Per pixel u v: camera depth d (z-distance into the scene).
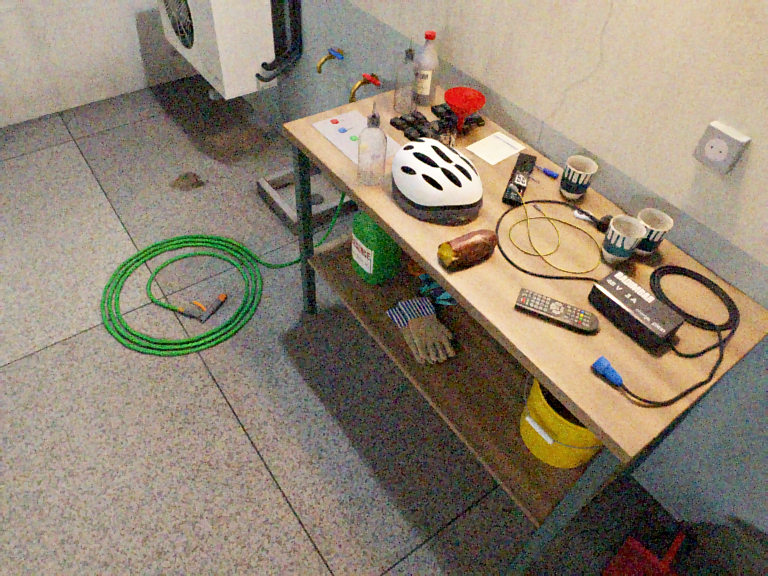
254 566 1.592
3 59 2.835
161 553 1.600
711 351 1.131
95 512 1.667
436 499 1.757
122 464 1.775
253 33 2.409
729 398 1.402
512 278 1.243
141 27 3.153
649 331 1.100
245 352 2.101
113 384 1.974
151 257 2.402
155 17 3.164
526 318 1.165
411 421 1.941
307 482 1.772
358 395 2.001
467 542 1.671
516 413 1.616
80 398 1.927
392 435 1.901
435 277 1.264
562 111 1.472
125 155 2.910
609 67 1.304
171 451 1.816
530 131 1.595
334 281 1.933
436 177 1.301
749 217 1.175
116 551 1.595
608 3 1.239
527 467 1.503
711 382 1.078
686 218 1.301
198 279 2.339
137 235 2.501
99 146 2.954
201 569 1.577
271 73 2.592
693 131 1.201
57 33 2.912
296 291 2.323
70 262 2.366
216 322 2.190
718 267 1.283
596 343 1.130
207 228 2.557
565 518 1.264
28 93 3.013
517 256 1.293
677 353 1.114
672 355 1.119
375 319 1.828
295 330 2.185
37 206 2.601
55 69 3.019
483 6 1.543
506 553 1.654
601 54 1.307
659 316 1.120
